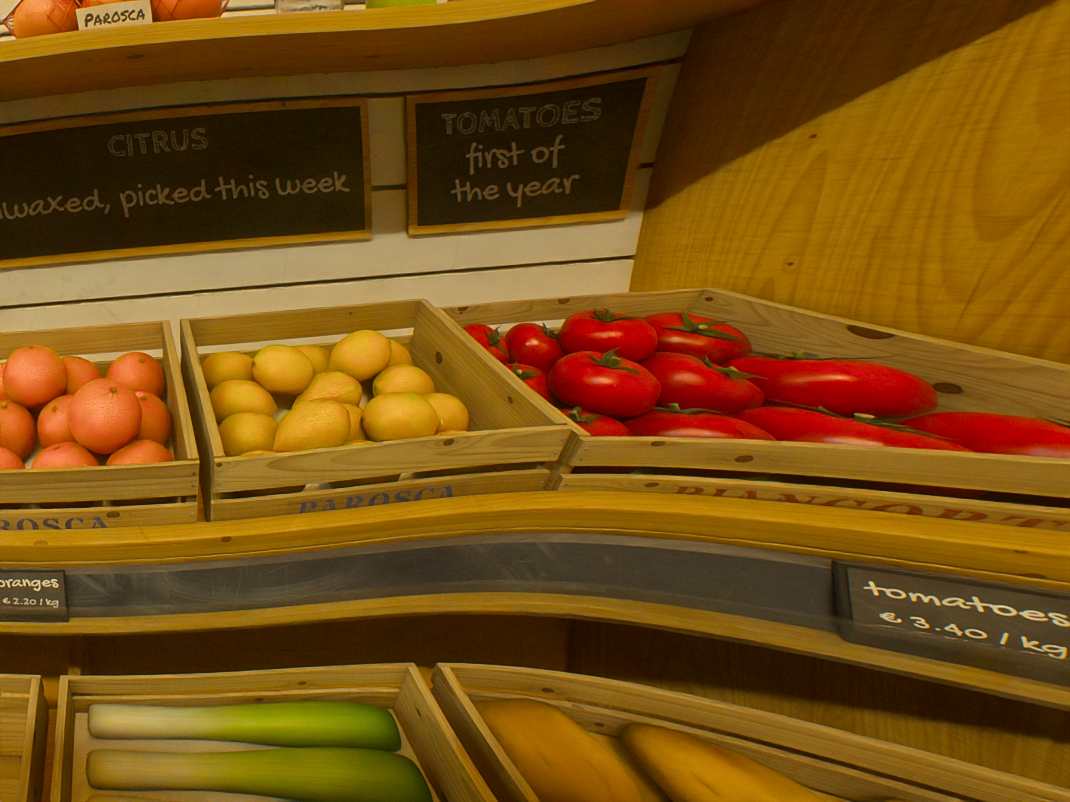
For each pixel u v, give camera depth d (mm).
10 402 615
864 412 465
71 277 762
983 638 387
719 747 473
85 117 705
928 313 483
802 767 483
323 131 664
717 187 573
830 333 506
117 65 553
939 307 479
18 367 601
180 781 490
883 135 493
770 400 487
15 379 599
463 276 683
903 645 393
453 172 648
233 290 744
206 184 701
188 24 459
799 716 593
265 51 518
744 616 409
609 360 462
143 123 695
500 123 625
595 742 468
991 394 457
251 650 887
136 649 916
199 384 545
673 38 591
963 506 397
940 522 397
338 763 472
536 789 454
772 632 399
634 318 508
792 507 405
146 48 484
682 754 463
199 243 720
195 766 495
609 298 587
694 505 408
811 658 573
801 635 399
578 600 419
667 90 602
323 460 439
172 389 575
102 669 937
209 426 487
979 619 385
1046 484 382
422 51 531
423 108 637
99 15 512
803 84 525
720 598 408
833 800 488
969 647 388
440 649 838
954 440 425
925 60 481
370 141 665
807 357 496
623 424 458
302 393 590
